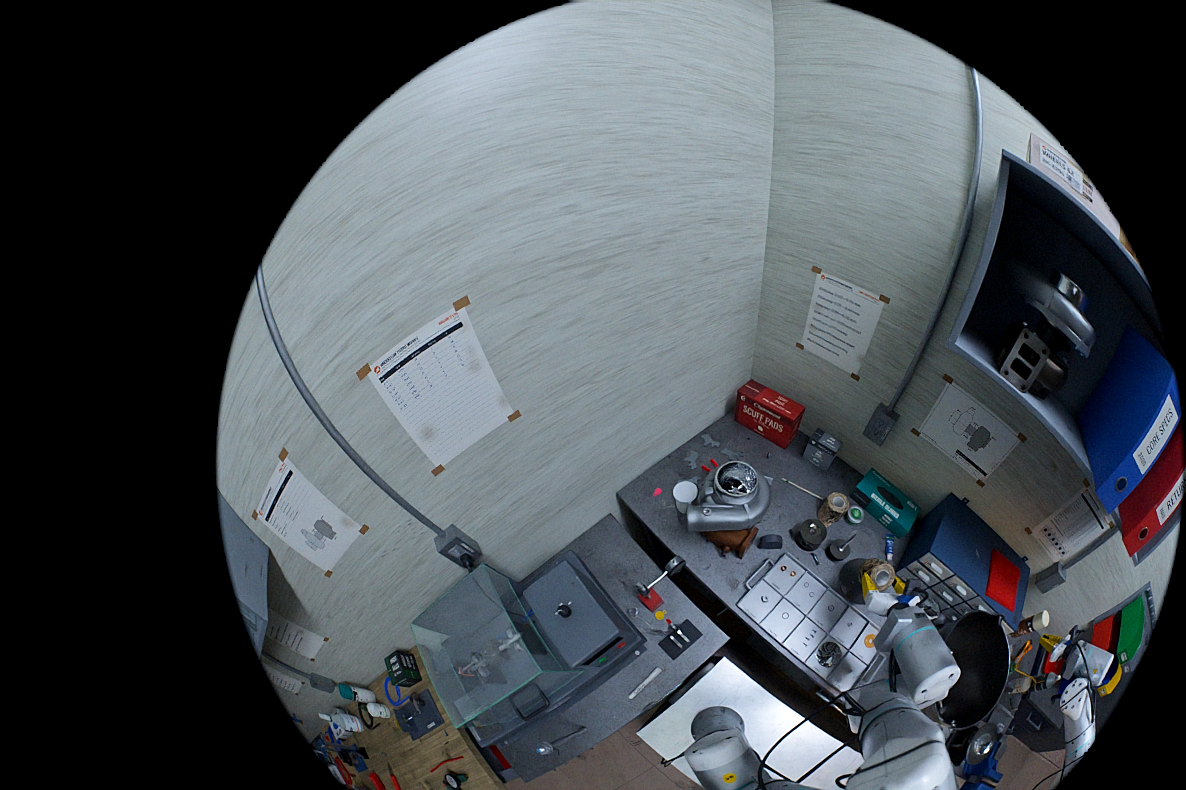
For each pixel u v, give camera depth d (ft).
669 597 2.864
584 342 1.949
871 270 1.928
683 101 0.926
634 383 2.570
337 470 0.871
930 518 2.616
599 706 2.134
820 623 2.355
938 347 1.877
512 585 2.293
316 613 0.706
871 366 2.533
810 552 2.804
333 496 0.877
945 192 0.967
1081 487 1.056
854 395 2.891
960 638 1.856
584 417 2.386
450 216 0.753
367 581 1.267
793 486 3.278
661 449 3.512
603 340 2.056
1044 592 1.525
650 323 2.265
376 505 1.221
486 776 1.163
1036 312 0.952
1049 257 0.588
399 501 1.330
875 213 1.534
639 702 2.192
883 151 1.045
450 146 0.422
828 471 3.397
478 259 1.050
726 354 3.269
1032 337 0.799
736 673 2.485
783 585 2.601
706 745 1.220
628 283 1.874
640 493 3.237
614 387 2.430
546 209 1.117
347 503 0.995
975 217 0.927
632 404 2.716
